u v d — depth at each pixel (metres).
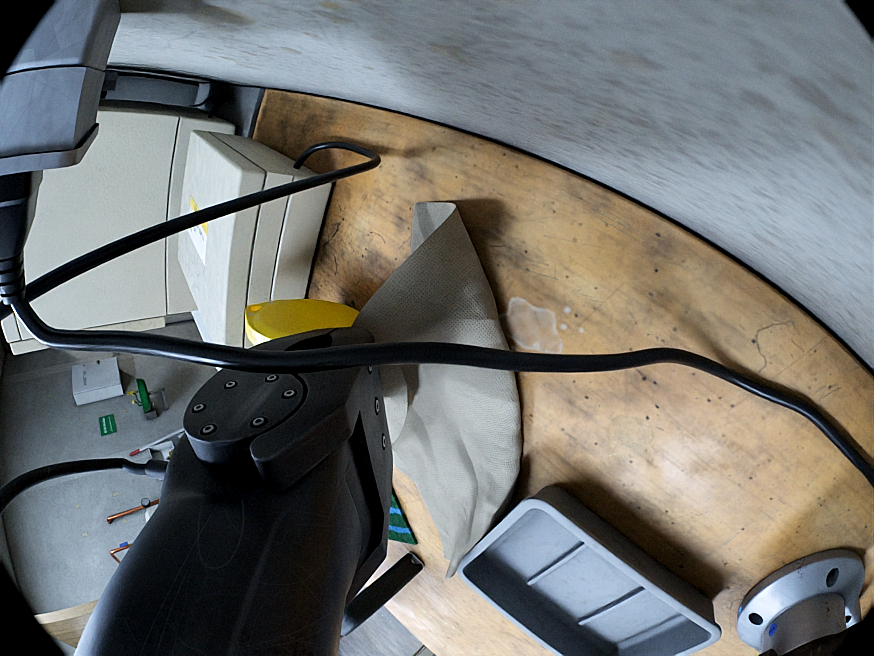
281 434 0.078
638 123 0.059
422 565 0.306
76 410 1.628
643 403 0.166
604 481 0.184
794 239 0.056
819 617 0.060
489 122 0.145
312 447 0.081
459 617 0.294
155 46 0.121
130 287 0.411
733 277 0.129
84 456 1.431
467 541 0.214
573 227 0.176
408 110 0.216
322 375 0.110
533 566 0.222
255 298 0.291
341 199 0.293
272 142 0.370
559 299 0.188
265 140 0.382
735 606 0.127
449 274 0.187
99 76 0.050
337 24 0.065
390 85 0.137
